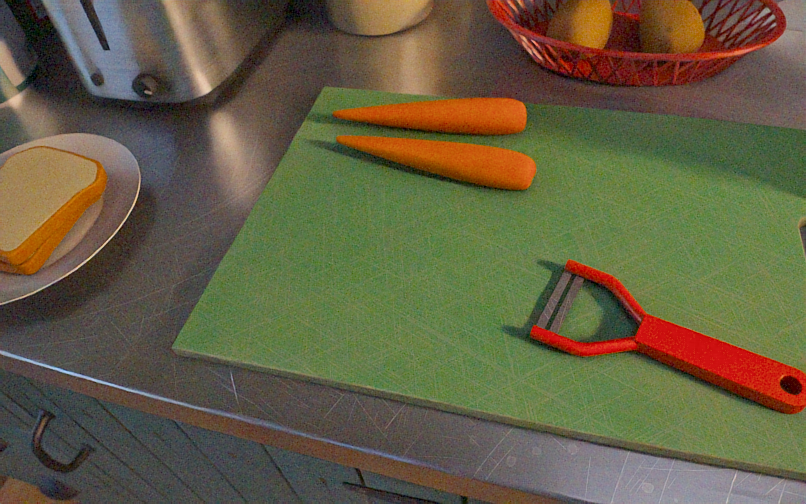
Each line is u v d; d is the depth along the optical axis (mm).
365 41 641
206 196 497
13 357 406
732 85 538
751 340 353
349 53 627
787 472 304
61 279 448
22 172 487
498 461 331
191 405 370
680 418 325
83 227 479
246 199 490
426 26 651
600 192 445
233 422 368
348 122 529
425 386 351
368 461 353
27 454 909
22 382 569
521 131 500
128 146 552
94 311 425
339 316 390
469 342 369
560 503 319
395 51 622
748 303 370
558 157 475
